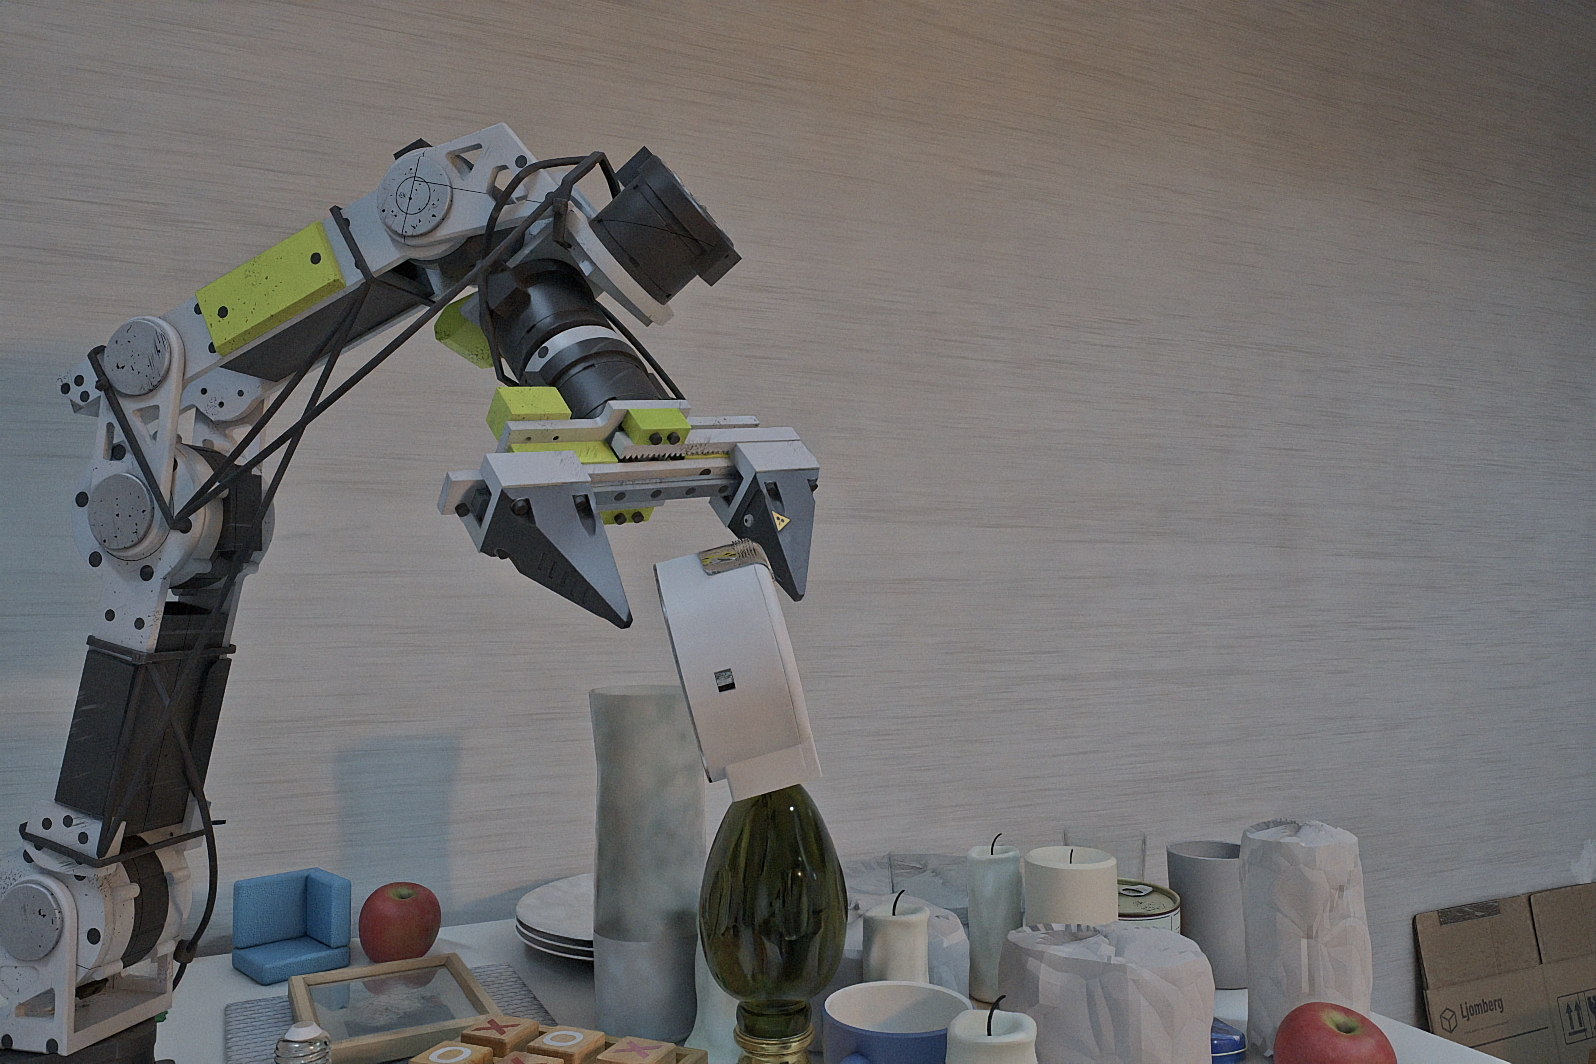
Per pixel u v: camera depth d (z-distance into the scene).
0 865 0.638
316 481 1.129
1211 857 0.997
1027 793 1.465
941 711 1.417
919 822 1.396
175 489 0.625
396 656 1.152
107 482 0.623
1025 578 1.482
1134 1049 0.664
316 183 1.144
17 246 1.034
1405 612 1.781
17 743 1.014
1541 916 1.857
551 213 0.575
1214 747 1.601
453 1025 0.799
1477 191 1.911
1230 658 1.623
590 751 1.230
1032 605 1.484
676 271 0.587
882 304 1.413
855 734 1.365
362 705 1.136
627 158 1.284
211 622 0.604
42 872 0.632
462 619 1.181
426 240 0.590
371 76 1.172
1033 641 1.481
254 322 0.613
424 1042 0.788
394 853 1.141
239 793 1.086
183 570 0.630
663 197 0.568
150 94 1.086
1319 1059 0.671
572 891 1.129
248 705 1.093
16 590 1.020
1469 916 1.789
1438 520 1.825
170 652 0.632
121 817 0.609
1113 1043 0.670
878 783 1.375
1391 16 1.843
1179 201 1.629
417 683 1.159
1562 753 1.925
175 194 1.091
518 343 0.583
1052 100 1.543
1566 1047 1.815
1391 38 1.840
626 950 0.818
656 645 1.267
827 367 1.376
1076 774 1.499
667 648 1.272
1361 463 1.758
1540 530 1.932
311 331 0.640
